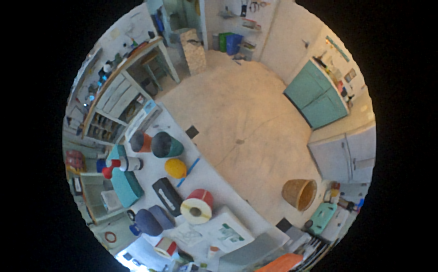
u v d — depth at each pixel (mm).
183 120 1185
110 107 599
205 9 456
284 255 83
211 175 350
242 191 1008
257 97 1269
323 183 958
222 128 1163
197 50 924
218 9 517
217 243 222
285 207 931
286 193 842
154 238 759
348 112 302
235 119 1189
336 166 565
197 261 222
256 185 1020
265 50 1133
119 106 732
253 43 1114
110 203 509
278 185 1011
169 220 298
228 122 1180
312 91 738
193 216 224
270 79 1375
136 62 757
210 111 1211
